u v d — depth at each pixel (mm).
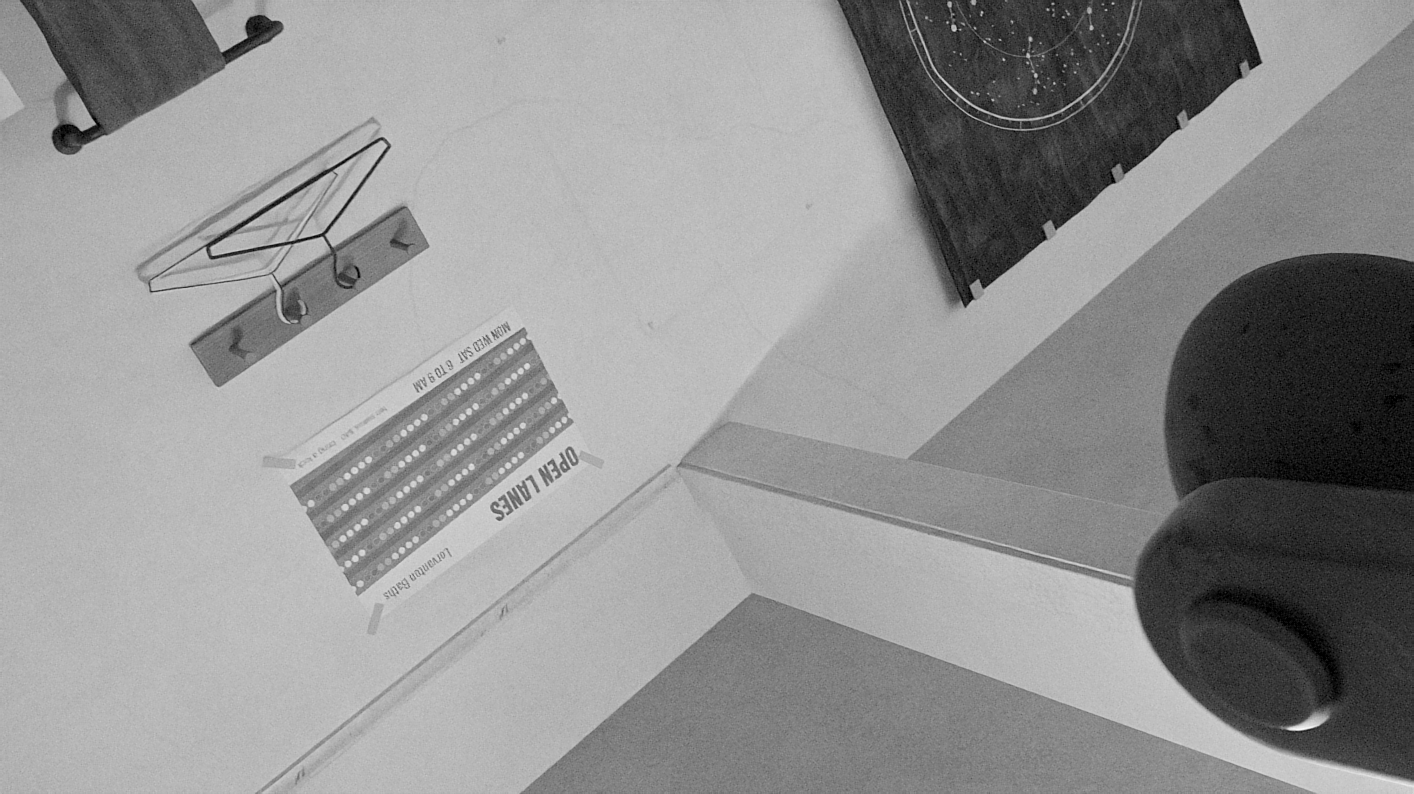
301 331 3096
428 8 3186
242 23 2993
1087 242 4241
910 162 3848
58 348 2877
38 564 2898
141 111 2791
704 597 3695
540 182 3359
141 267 2940
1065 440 3742
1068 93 4119
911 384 3964
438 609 3335
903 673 3266
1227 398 129
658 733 3453
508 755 3461
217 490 3059
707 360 3631
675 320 3574
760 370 3714
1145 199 4342
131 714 3016
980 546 2842
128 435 2959
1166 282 4172
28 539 2884
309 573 3176
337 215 3073
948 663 3231
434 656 3330
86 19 2723
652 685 3618
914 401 3975
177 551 3030
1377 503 113
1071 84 4118
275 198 3061
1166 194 4384
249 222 2983
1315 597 115
